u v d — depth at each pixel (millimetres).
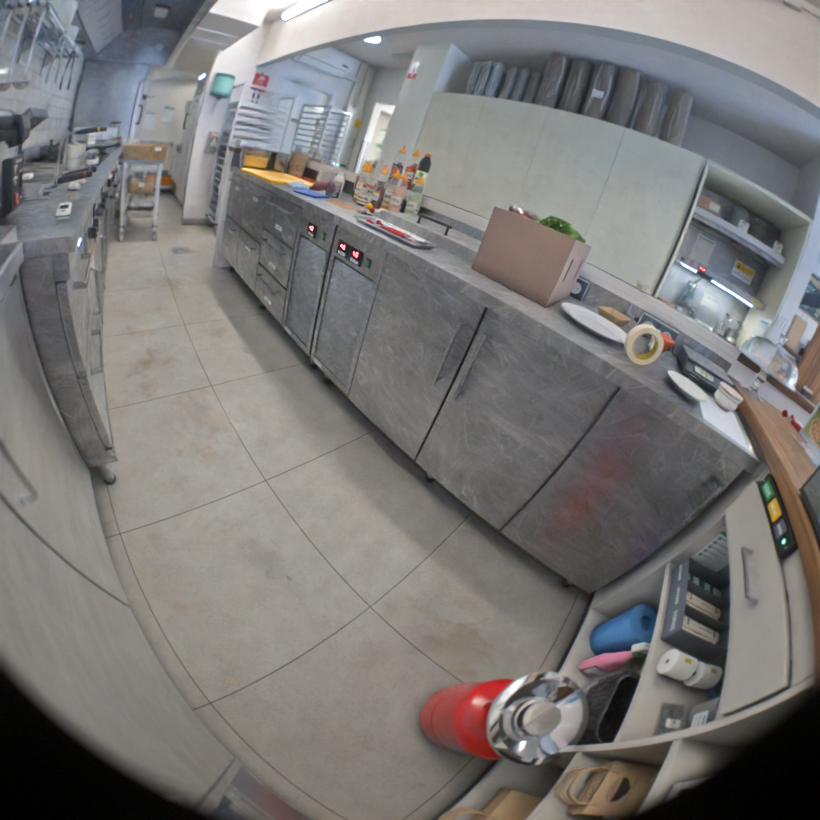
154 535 629
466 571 912
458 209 1628
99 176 875
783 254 1303
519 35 1894
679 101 1446
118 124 2064
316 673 462
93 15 755
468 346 978
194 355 1453
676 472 596
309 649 527
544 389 831
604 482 729
